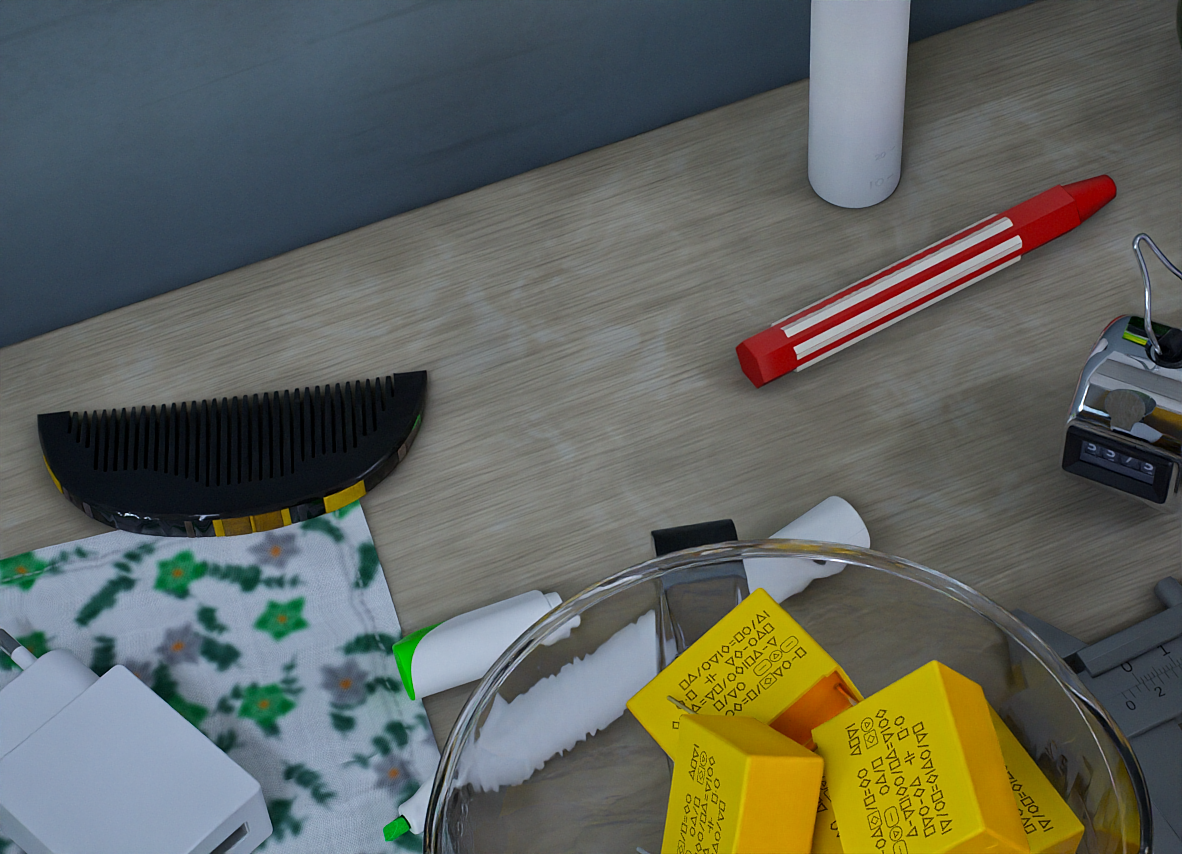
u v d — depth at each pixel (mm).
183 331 697
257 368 688
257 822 593
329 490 651
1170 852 585
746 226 711
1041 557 641
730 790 424
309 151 734
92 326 699
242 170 729
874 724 430
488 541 651
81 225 720
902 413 670
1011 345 682
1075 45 748
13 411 683
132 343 695
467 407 677
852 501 653
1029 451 661
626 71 761
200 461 661
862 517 650
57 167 701
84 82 683
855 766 429
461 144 756
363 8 703
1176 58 743
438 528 654
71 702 601
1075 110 733
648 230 712
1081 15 756
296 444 663
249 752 615
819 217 712
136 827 581
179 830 580
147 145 708
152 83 693
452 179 765
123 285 743
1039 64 744
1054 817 458
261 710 622
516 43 735
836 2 656
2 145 688
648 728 462
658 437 668
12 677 631
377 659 630
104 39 676
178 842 578
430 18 715
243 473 657
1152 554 640
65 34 669
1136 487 631
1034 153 723
